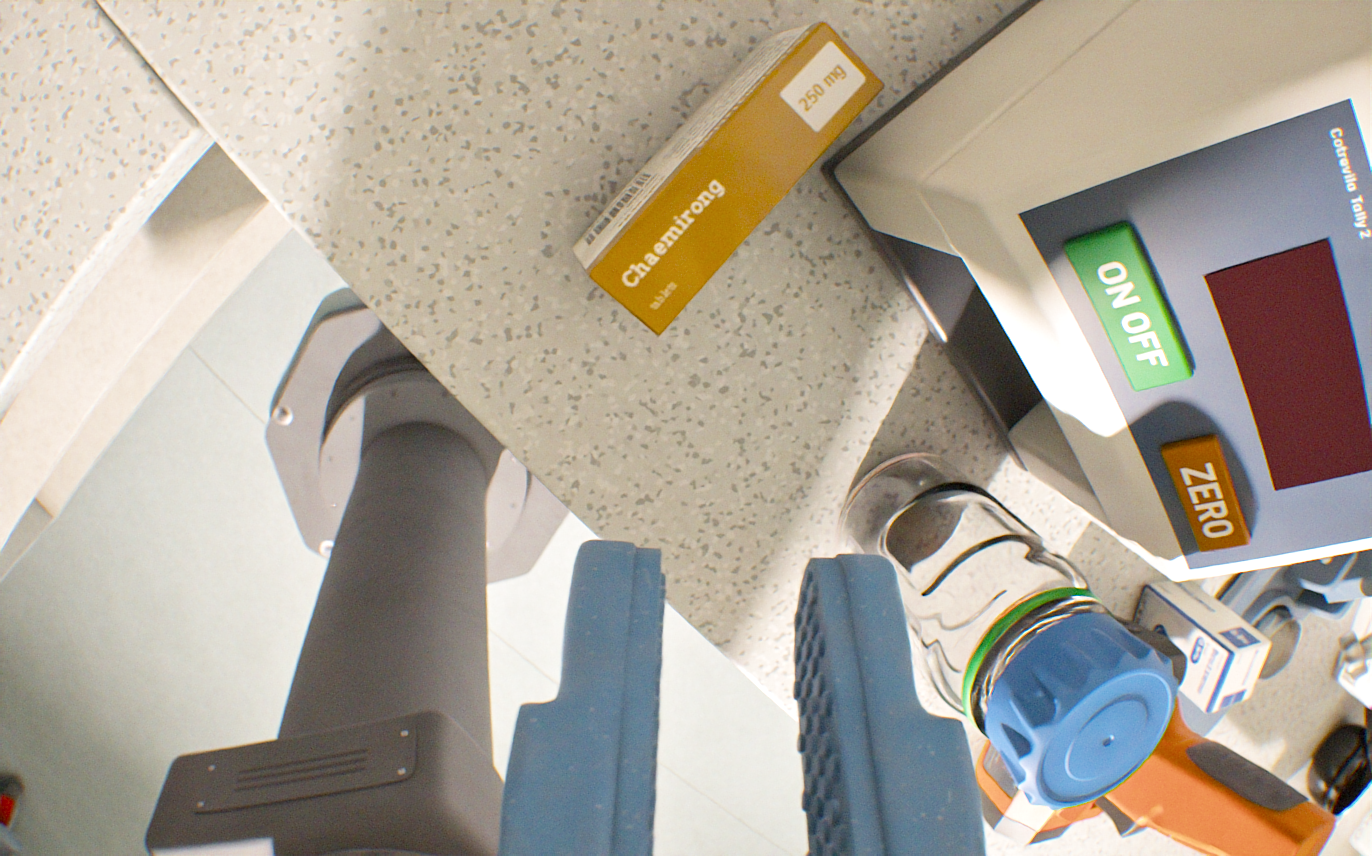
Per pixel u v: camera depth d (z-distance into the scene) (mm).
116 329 590
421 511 808
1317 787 496
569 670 87
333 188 242
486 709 620
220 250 595
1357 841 631
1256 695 450
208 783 409
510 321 269
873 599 97
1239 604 389
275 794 399
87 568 1129
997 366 299
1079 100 177
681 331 283
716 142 213
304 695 540
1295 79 122
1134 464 210
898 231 245
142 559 1148
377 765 417
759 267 282
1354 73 113
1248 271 154
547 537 1237
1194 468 197
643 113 256
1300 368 163
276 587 1216
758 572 322
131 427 1081
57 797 1248
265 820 382
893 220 241
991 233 185
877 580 99
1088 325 187
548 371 278
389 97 237
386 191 247
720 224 221
